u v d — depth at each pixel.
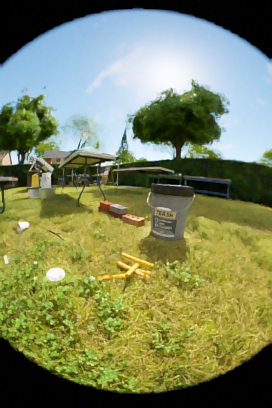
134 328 0.164
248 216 1.187
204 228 0.920
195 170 4.563
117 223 0.944
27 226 0.573
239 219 1.063
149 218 1.124
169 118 4.257
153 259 0.486
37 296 0.172
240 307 0.145
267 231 0.644
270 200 1.981
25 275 0.207
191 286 0.324
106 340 0.117
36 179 2.602
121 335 0.138
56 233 0.631
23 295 0.133
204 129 4.005
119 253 0.506
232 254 0.478
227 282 0.276
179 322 0.173
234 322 0.103
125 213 1.127
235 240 0.582
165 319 0.190
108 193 3.040
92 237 0.689
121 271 0.412
